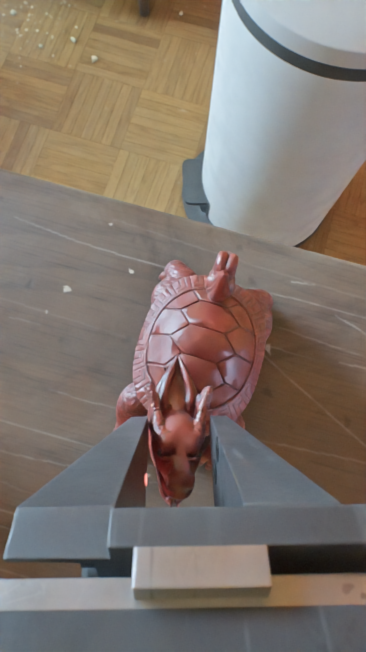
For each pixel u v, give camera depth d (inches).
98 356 10.00
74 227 10.65
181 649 2.80
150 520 3.23
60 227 10.64
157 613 2.95
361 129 25.41
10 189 10.82
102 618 2.93
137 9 48.35
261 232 38.34
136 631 2.87
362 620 2.92
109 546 3.09
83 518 3.42
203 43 47.61
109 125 45.17
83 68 46.55
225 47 25.05
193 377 8.09
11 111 45.24
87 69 46.54
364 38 19.83
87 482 4.05
